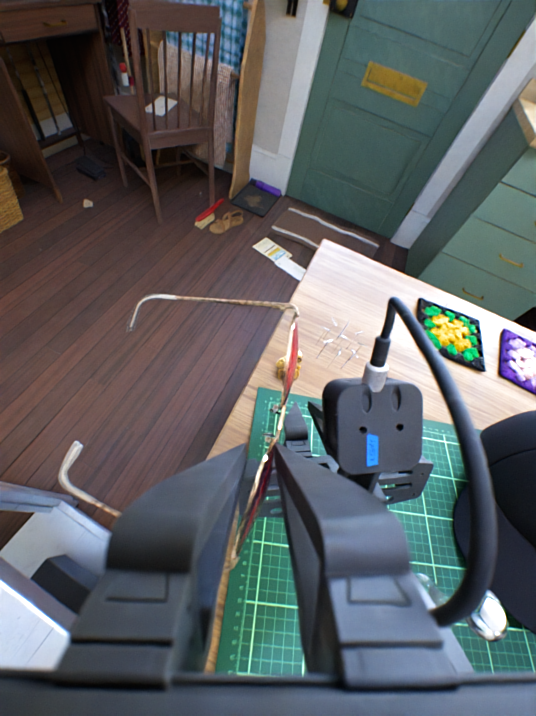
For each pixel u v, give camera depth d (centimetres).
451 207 153.7
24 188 161.1
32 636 27.2
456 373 46.9
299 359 35.3
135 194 176.8
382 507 7.0
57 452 95.9
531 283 135.9
